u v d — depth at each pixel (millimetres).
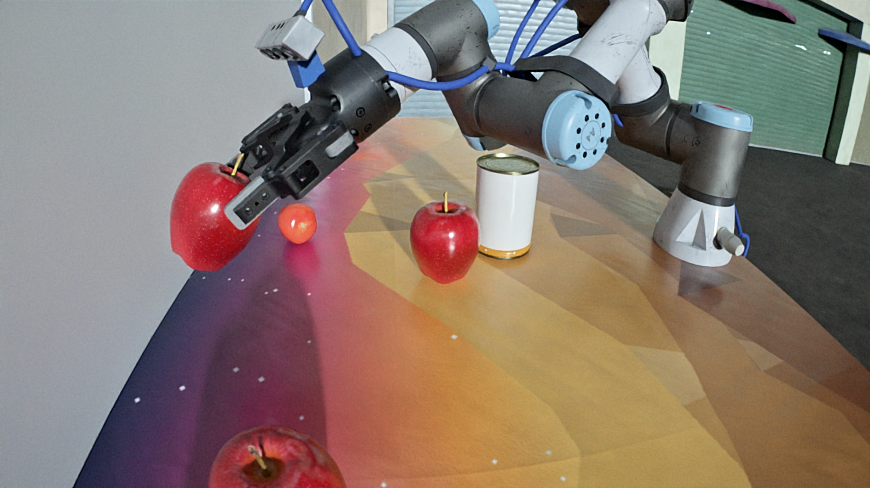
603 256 523
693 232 506
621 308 424
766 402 286
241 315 400
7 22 151
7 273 172
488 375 343
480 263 504
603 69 326
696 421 281
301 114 312
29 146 190
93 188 270
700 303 427
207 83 496
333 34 1946
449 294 447
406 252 524
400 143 975
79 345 240
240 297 428
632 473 247
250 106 687
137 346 326
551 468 258
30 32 173
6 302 169
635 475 245
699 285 460
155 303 370
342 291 447
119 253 309
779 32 4242
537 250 534
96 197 274
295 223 509
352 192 698
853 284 1793
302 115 309
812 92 4672
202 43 464
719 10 4126
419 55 336
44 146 206
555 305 430
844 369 302
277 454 183
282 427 199
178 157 429
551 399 317
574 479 249
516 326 401
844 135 4735
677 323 397
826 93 4683
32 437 170
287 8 887
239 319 394
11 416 157
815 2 3939
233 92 598
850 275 1887
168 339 356
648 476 243
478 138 427
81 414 227
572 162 319
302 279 464
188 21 414
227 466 169
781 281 1859
